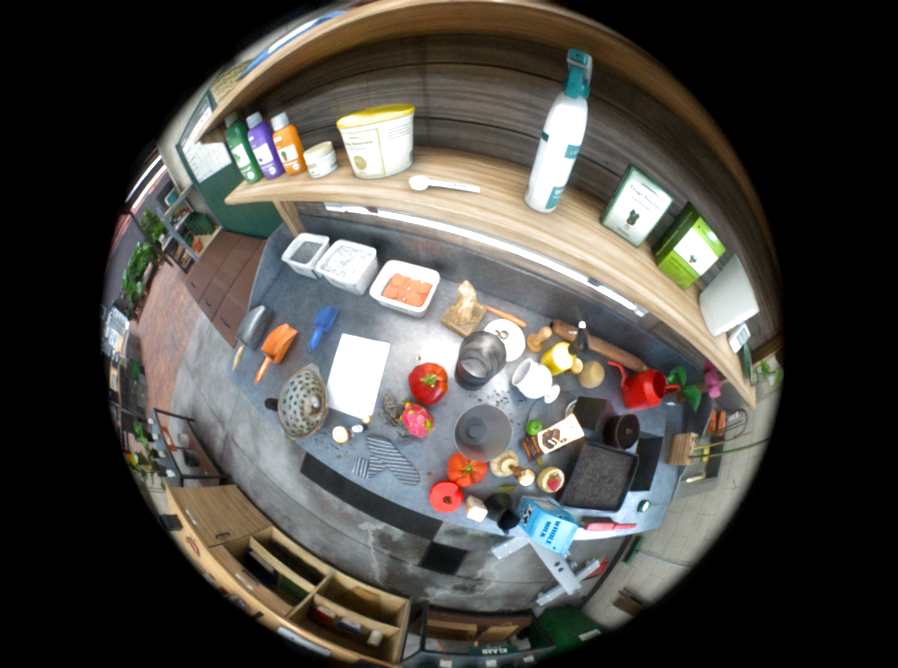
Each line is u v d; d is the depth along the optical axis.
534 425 0.549
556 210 0.275
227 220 0.962
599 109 0.152
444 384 0.578
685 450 0.390
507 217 0.260
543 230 0.253
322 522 1.055
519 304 0.723
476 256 0.609
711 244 0.129
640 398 0.509
